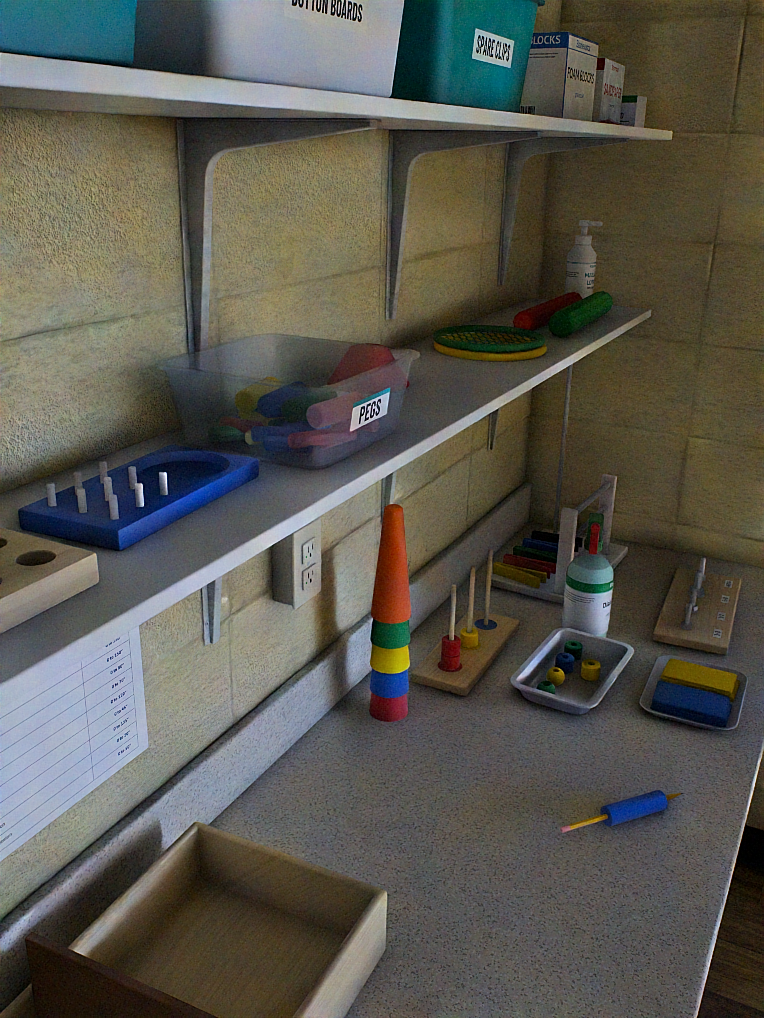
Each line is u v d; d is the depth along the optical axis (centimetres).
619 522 218.2
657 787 133.7
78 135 86.5
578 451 217.6
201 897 111.0
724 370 197.2
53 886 100.1
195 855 112.2
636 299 201.1
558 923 109.8
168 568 71.2
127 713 107.6
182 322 104.2
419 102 88.8
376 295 143.0
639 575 200.7
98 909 106.7
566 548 182.5
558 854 120.5
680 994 100.8
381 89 87.2
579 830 124.9
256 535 77.6
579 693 156.0
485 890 114.4
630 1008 99.0
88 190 88.8
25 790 95.3
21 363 85.4
